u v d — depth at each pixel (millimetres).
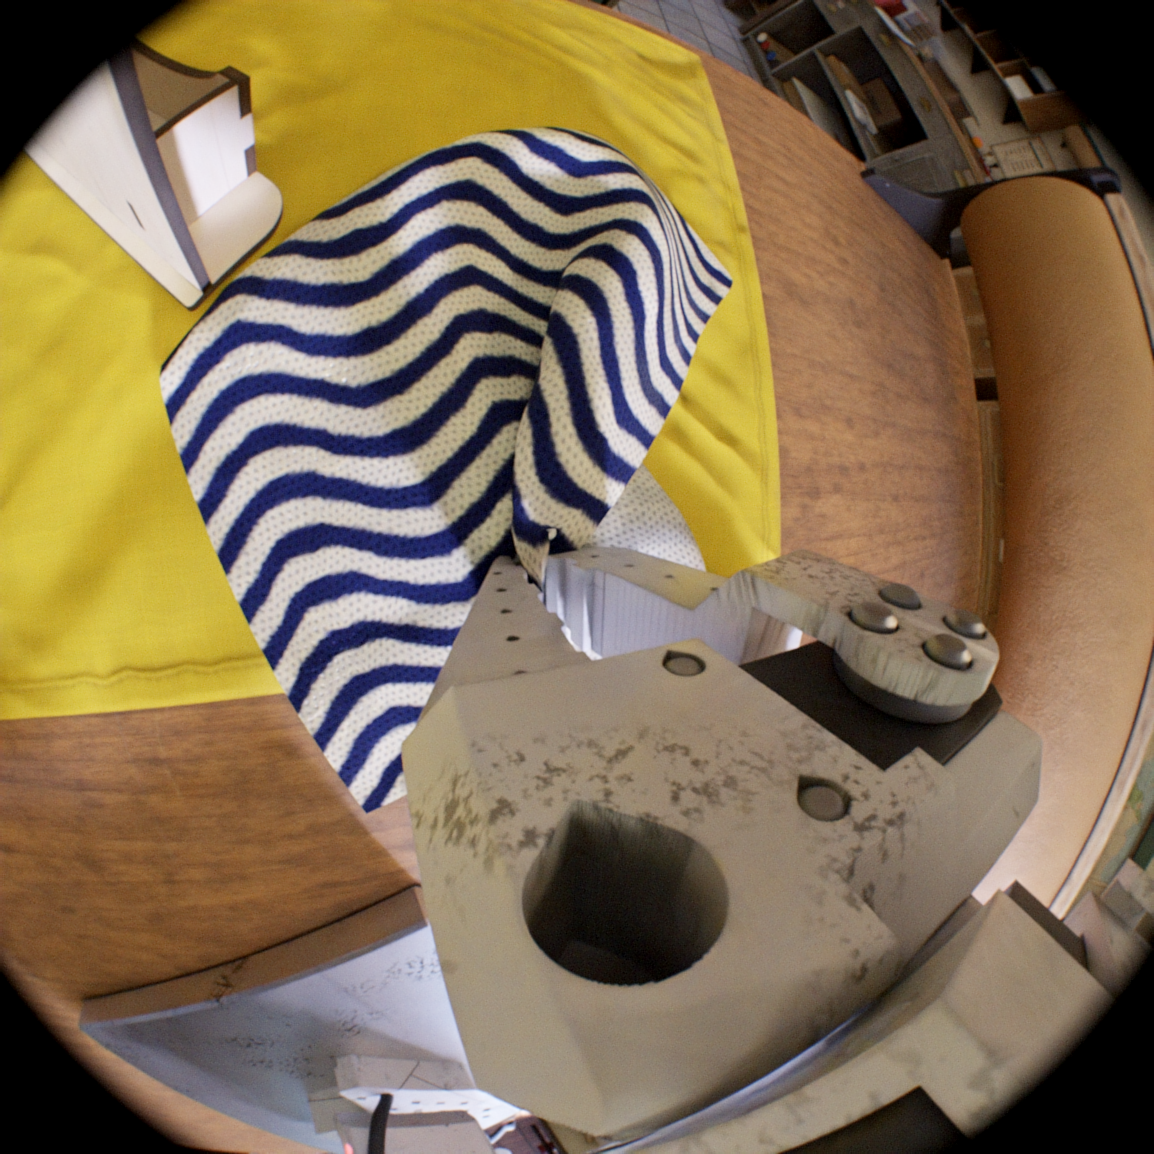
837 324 173
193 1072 56
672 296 107
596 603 95
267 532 87
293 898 96
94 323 57
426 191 78
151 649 77
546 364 92
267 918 92
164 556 77
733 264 140
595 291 91
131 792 74
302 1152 85
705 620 67
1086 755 134
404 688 106
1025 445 172
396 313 85
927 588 246
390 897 110
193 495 78
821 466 172
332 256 75
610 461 102
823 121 1353
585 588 94
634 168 90
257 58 53
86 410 61
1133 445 105
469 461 97
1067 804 140
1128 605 118
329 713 98
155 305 66
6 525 52
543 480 95
